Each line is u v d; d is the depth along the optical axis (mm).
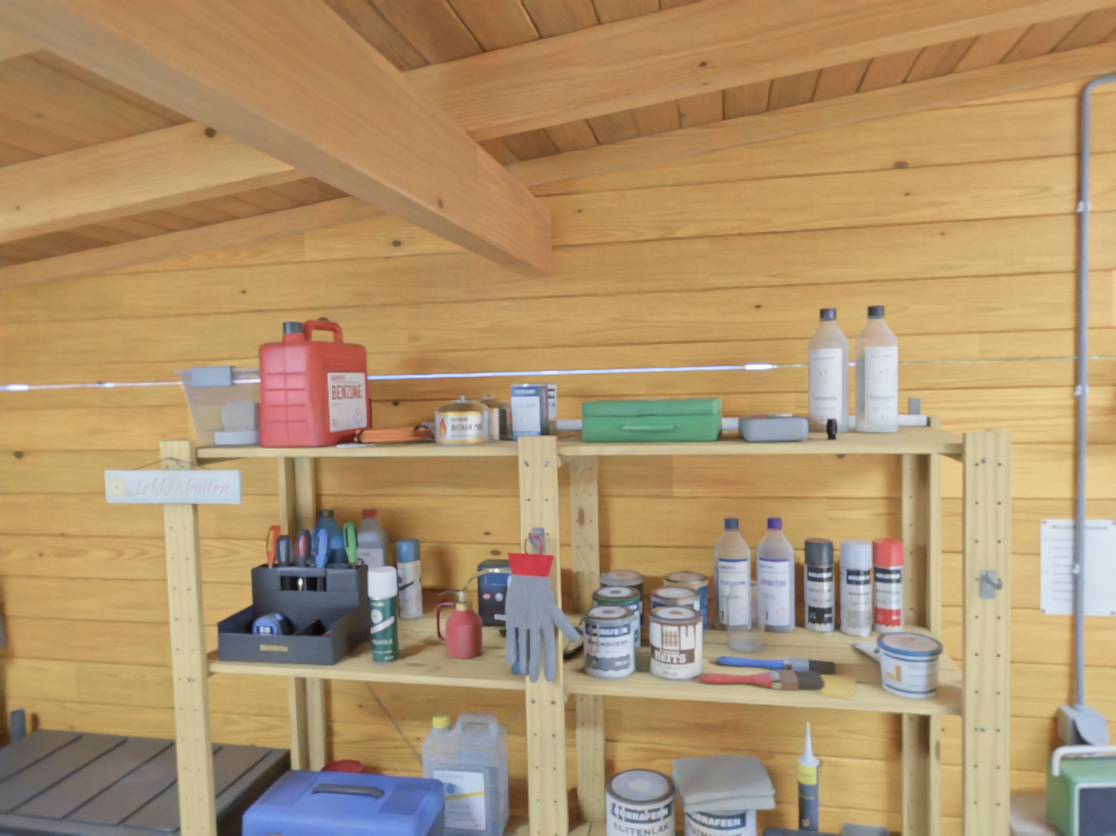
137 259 2096
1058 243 1663
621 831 1720
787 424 1378
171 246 2072
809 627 1711
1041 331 1682
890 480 1762
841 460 1782
